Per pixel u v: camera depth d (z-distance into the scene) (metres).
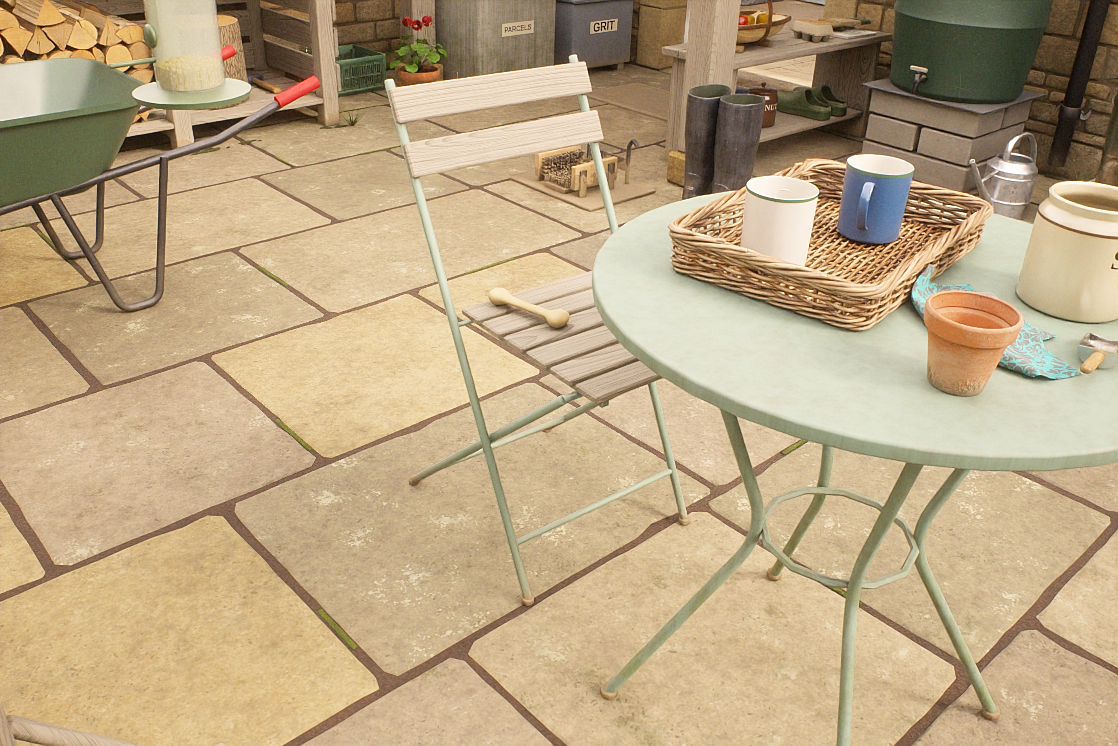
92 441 2.086
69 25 3.457
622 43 5.298
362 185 3.576
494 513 1.921
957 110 3.625
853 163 1.270
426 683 1.538
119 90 2.567
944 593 1.760
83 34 3.498
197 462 2.033
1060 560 1.850
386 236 3.153
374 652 1.592
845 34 4.049
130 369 2.358
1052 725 1.501
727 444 2.163
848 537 1.892
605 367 1.499
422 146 1.581
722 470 2.076
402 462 2.061
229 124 4.214
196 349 2.456
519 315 1.643
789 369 0.977
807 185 1.164
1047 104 3.934
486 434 1.653
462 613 1.677
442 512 1.918
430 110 1.590
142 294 2.722
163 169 2.527
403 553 1.808
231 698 1.496
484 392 2.322
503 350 2.508
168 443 2.090
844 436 0.878
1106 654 1.637
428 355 2.470
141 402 2.230
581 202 3.456
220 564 1.762
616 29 5.227
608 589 1.742
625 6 5.207
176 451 2.065
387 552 1.808
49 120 2.251
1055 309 1.098
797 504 1.979
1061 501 2.017
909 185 1.227
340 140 4.058
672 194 3.604
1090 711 1.527
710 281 1.143
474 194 3.532
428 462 2.064
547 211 3.402
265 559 1.783
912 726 1.498
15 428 2.119
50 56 3.457
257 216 3.271
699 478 2.053
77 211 3.260
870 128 3.918
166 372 2.353
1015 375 0.983
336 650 1.591
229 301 2.701
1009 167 3.421
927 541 1.889
